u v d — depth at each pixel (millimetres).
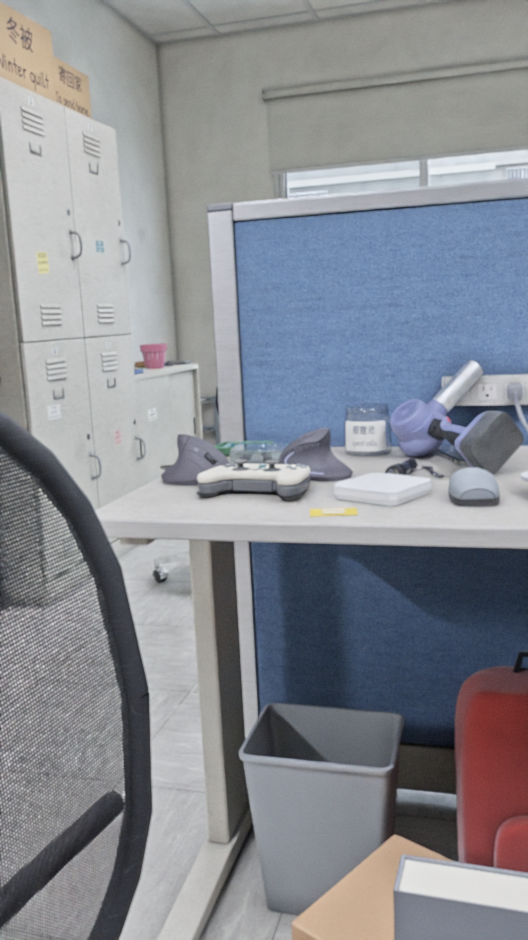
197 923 1326
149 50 4934
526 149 4591
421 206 1472
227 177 5080
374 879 1148
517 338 1463
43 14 3775
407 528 967
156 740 1985
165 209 5184
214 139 5056
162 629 2699
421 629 1614
